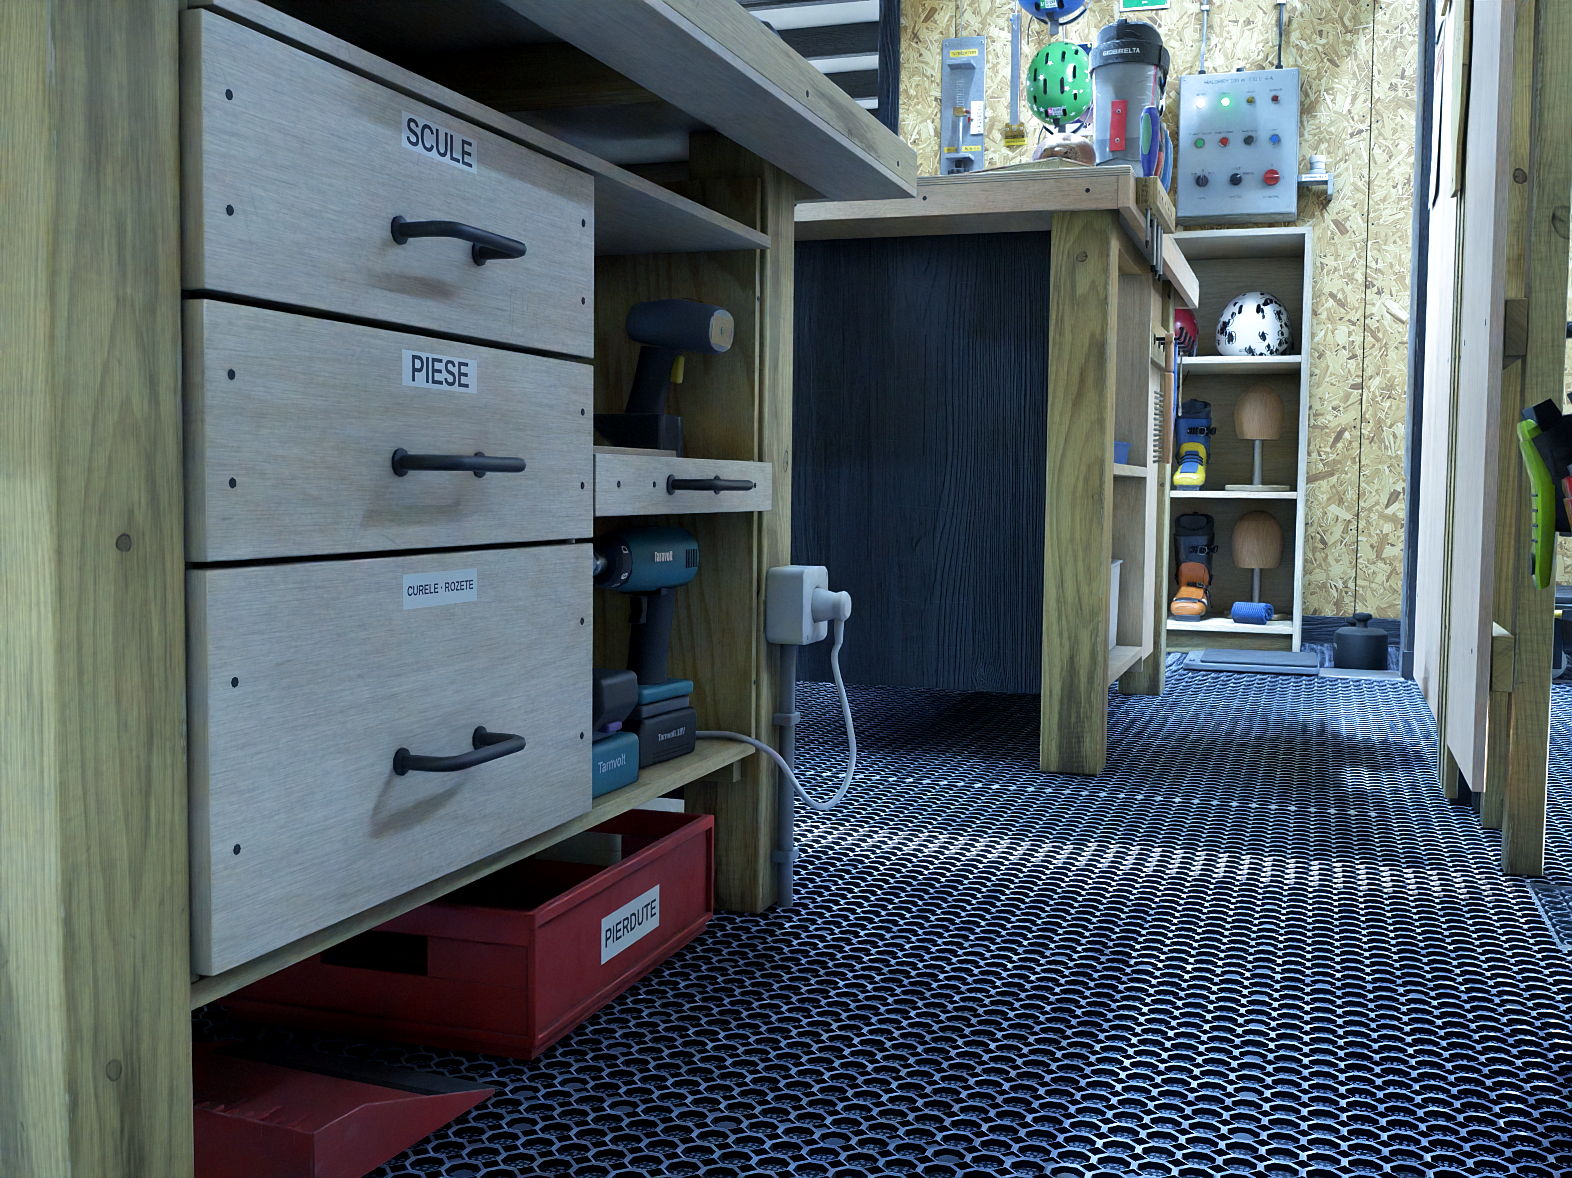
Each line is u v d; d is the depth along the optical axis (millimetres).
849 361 2628
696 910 1571
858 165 1513
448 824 1033
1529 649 1848
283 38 854
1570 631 3857
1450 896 1776
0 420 721
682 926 1535
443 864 1029
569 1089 1175
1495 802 2118
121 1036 766
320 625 893
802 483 2667
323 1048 1267
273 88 838
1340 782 2454
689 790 1677
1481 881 1835
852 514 2641
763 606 1639
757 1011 1356
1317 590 4672
